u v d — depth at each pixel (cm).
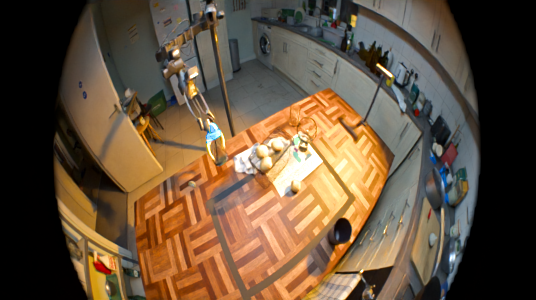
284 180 65.5
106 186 124.4
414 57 68.7
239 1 209.3
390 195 83.0
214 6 52.7
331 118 89.0
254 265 45.3
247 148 76.5
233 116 201.4
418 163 53.3
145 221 50.1
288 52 204.2
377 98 103.1
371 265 43.3
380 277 27.8
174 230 50.6
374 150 73.0
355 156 71.3
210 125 51.9
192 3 134.7
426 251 17.5
